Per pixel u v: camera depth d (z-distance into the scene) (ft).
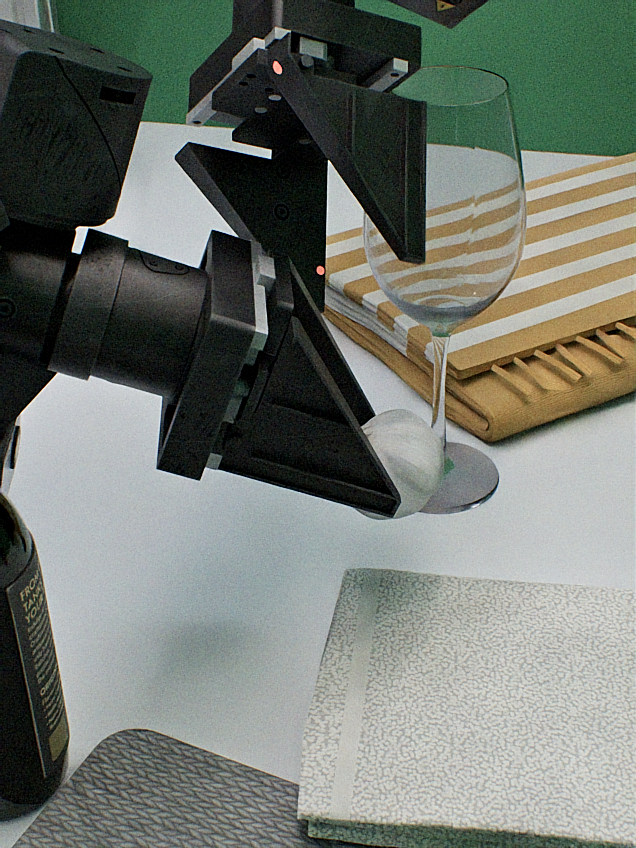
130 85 1.606
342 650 1.941
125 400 2.680
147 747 1.865
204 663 2.024
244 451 1.790
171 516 2.344
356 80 1.909
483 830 1.657
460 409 2.543
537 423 2.518
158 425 2.598
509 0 3.572
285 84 1.747
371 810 1.682
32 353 1.727
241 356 1.644
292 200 2.085
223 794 1.789
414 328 2.639
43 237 1.693
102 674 2.009
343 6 1.810
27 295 1.669
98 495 2.403
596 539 2.260
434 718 1.817
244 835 1.730
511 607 2.019
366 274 2.852
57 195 1.615
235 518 2.335
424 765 1.743
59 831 1.743
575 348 2.637
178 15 3.843
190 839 1.727
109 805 1.778
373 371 2.755
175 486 2.421
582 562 2.208
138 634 2.083
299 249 2.077
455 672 1.896
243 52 1.805
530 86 3.683
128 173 3.710
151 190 3.602
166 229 3.383
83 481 2.442
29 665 1.655
